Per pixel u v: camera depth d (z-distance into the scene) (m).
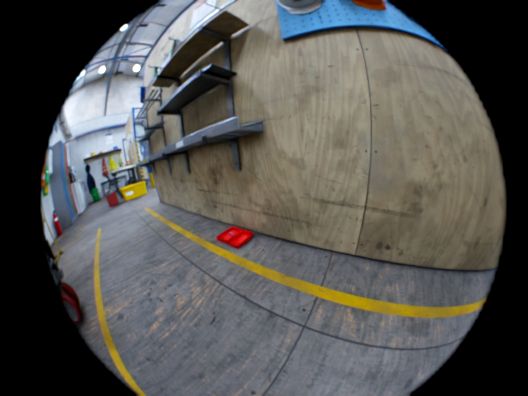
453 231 0.329
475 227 0.248
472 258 0.261
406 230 0.455
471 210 0.257
